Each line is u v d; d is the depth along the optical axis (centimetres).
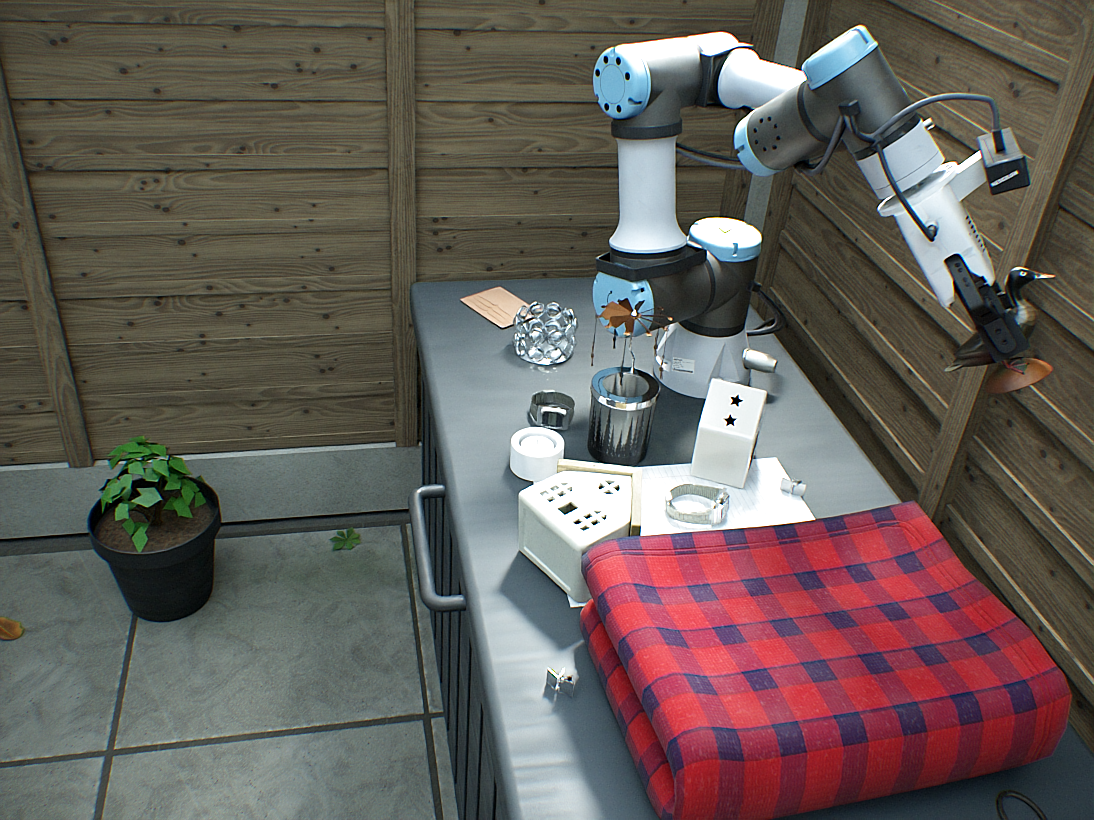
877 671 79.7
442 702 153.3
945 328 123.8
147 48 140.4
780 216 166.1
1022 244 107.0
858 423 147.0
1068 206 101.9
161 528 162.3
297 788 142.1
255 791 141.3
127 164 148.6
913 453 133.3
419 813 140.1
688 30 153.8
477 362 133.3
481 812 109.5
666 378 130.8
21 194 146.7
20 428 169.8
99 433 173.3
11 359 162.4
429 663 162.5
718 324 125.5
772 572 88.6
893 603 86.3
